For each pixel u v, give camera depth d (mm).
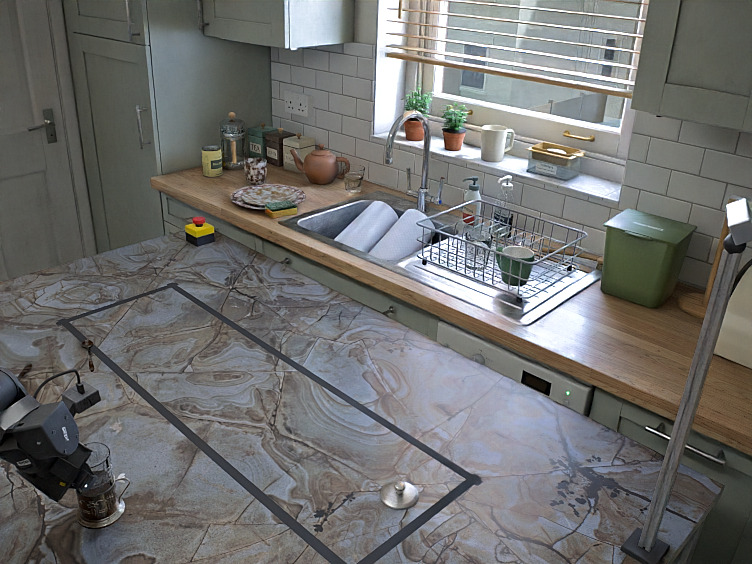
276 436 1337
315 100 2735
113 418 1367
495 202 2142
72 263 2022
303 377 1526
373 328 1735
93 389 1042
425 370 1569
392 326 1748
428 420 1400
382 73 2508
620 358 1533
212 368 1545
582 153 2142
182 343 1637
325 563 1060
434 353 1637
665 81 1476
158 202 2695
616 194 2031
